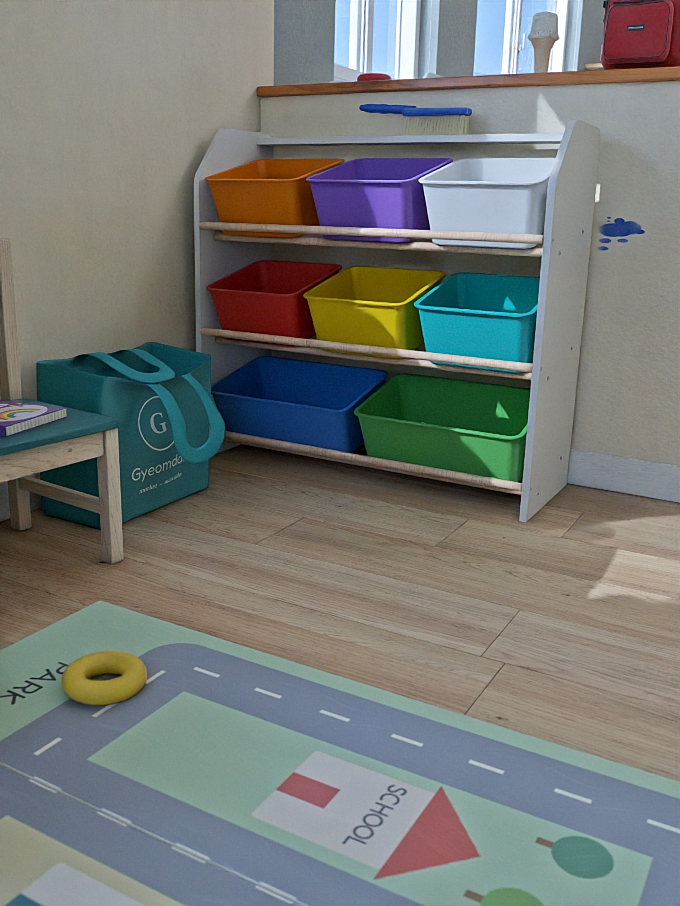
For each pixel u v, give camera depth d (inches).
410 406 84.31
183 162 80.39
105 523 59.82
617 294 76.14
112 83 71.28
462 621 53.48
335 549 64.27
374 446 77.60
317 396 89.35
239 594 56.34
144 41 73.65
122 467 66.70
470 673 47.44
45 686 44.14
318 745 39.96
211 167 80.61
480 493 78.14
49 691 43.70
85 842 33.37
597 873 32.52
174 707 42.65
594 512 74.00
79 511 67.28
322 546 64.77
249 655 47.86
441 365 73.95
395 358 75.43
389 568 61.13
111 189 73.07
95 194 71.61
